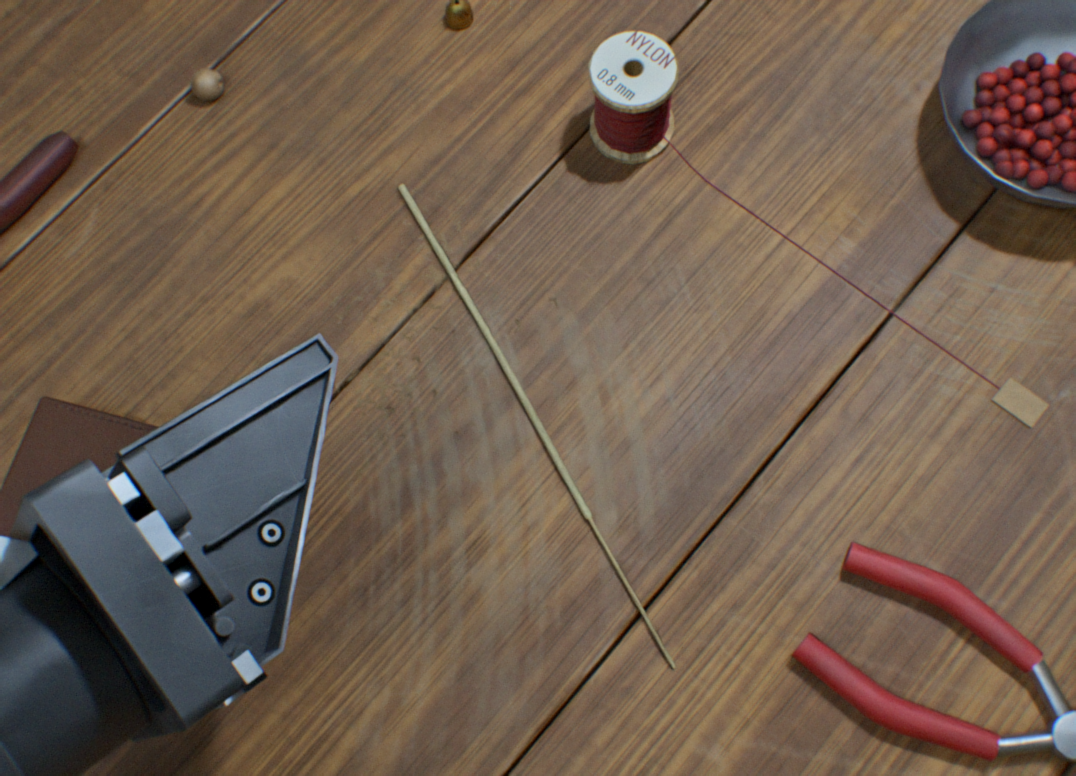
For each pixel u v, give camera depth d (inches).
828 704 17.95
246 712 18.37
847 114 21.01
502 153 21.14
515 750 17.99
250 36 22.21
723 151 20.92
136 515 13.83
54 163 21.08
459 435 19.57
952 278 19.96
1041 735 17.32
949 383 19.39
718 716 17.98
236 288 20.61
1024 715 17.75
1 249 21.09
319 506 19.32
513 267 20.45
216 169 21.35
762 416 19.39
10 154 21.68
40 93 22.05
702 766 17.77
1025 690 17.86
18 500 18.84
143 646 12.37
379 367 20.01
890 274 20.04
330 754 18.11
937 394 19.35
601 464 19.29
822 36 21.53
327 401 15.23
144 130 21.72
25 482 18.92
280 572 14.65
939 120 20.88
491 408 19.68
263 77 21.90
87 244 21.03
